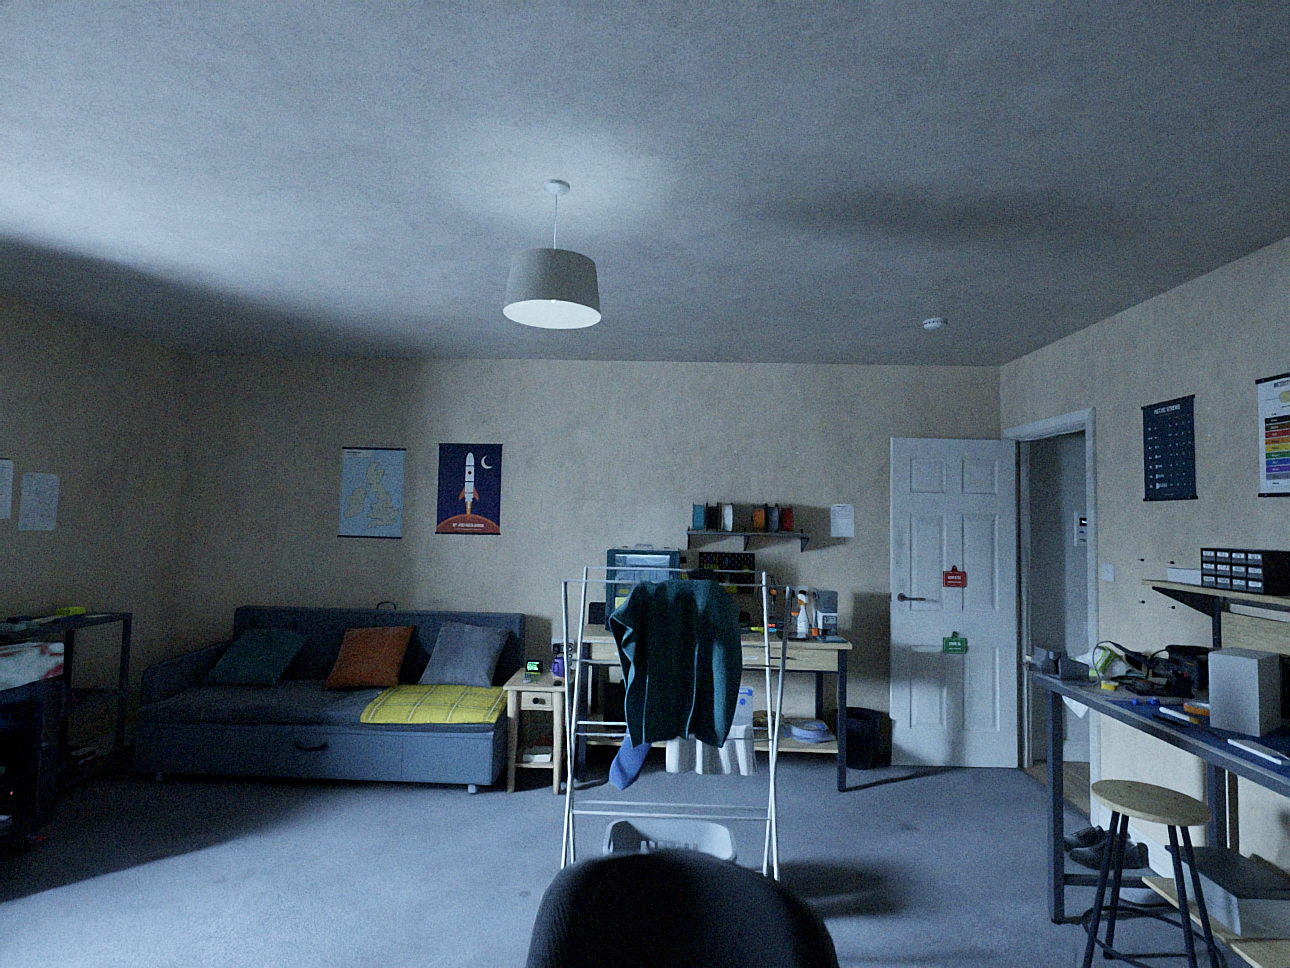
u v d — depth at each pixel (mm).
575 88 1636
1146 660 2335
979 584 4165
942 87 1600
